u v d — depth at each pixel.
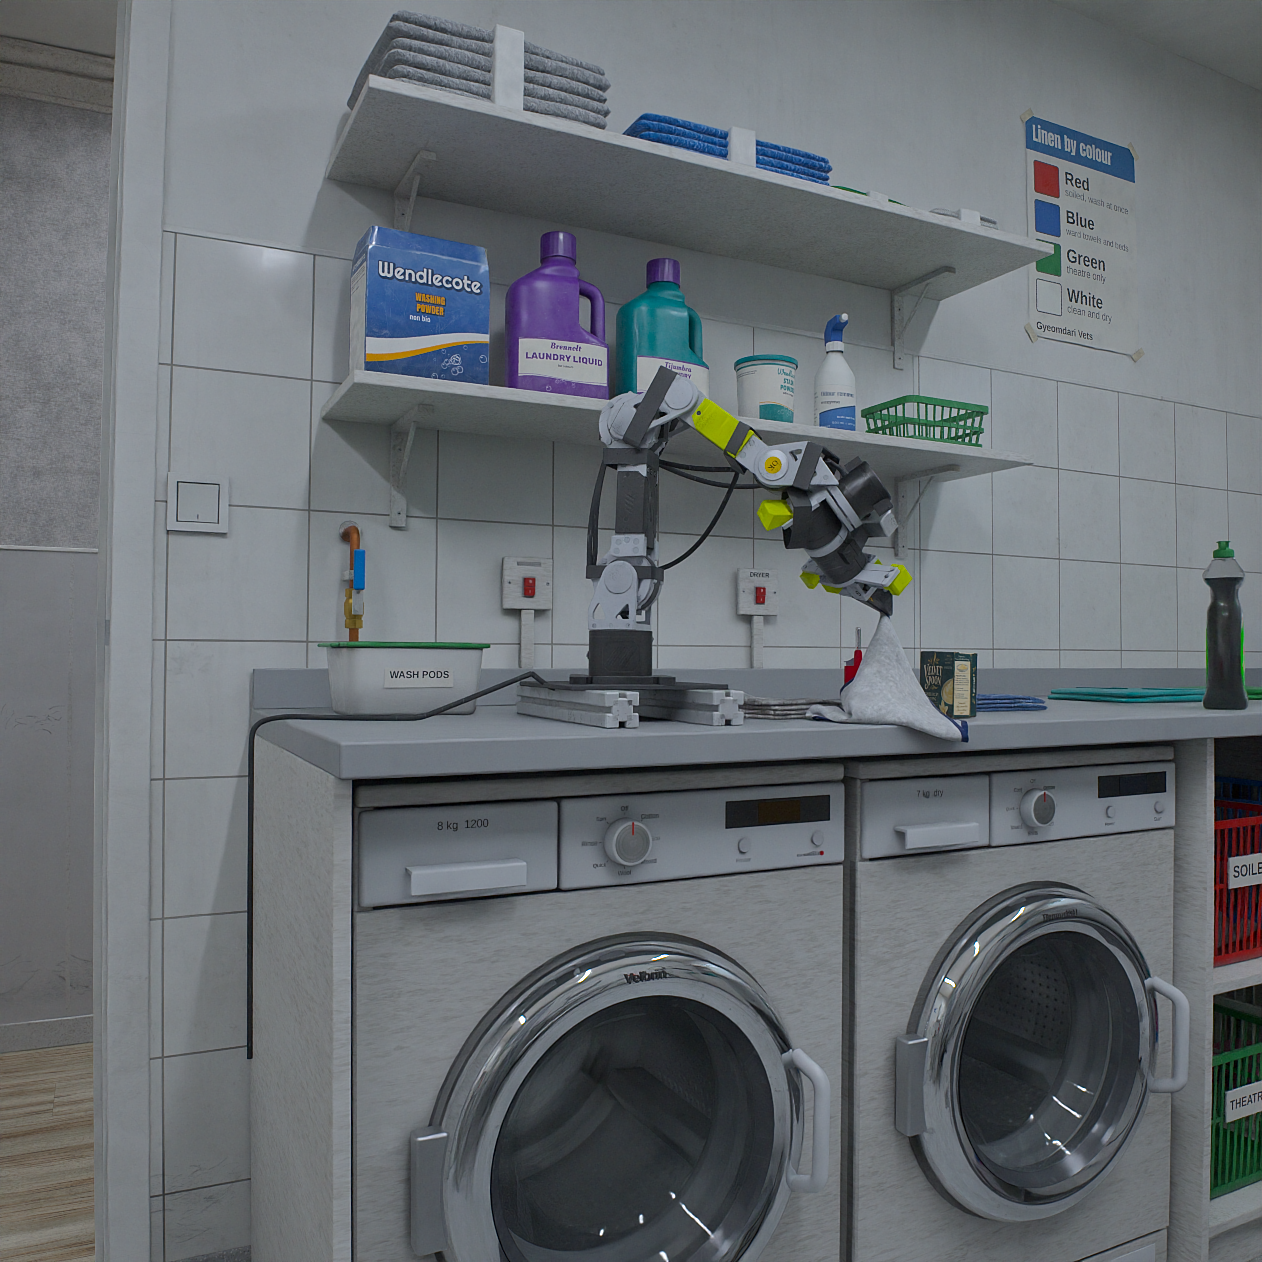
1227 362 2.606
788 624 1.990
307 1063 1.102
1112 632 2.386
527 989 1.103
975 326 2.226
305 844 1.123
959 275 2.033
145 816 1.486
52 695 2.600
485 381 1.583
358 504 1.638
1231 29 2.439
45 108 2.617
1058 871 1.464
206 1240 1.514
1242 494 2.612
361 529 1.639
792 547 1.287
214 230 1.555
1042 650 2.285
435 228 1.706
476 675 1.437
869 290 2.101
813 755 1.197
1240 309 2.636
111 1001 1.460
